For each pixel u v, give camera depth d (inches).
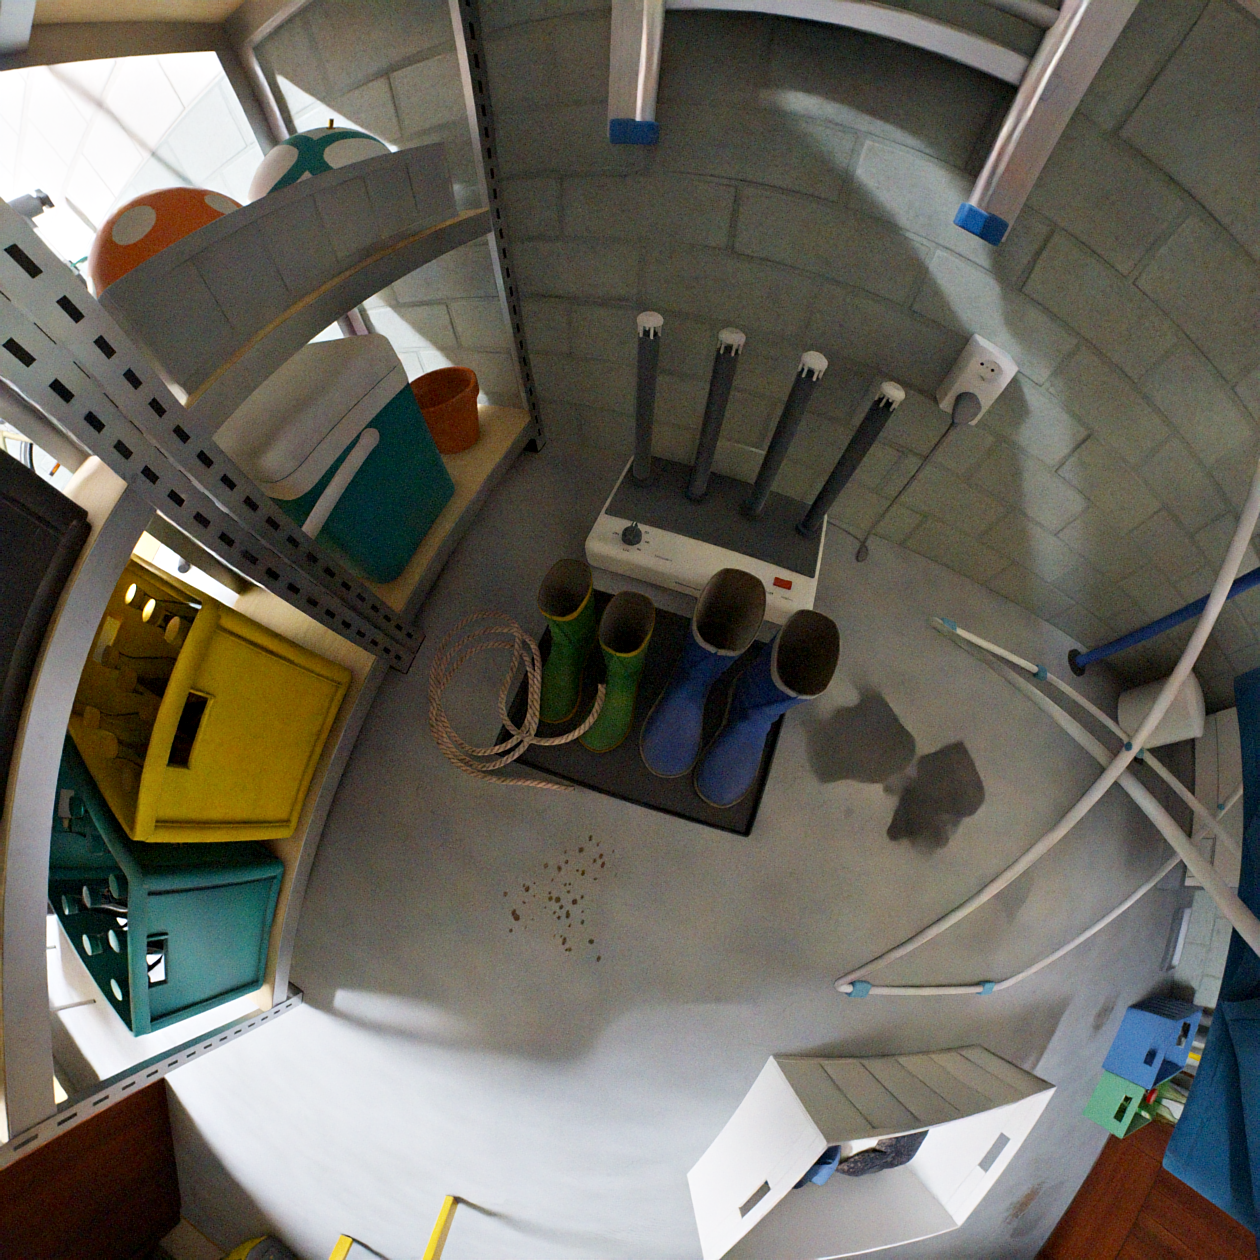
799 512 27.17
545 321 21.37
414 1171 12.25
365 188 6.32
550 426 31.66
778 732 25.01
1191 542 11.63
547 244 15.40
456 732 25.27
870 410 16.10
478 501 27.36
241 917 14.08
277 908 17.23
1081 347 8.74
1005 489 20.63
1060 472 16.60
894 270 11.53
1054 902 21.25
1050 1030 16.15
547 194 11.83
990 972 19.78
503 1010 19.65
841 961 21.07
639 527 26.47
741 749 23.03
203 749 11.96
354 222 7.52
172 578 11.19
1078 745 25.81
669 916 22.17
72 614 4.57
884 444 22.68
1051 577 24.77
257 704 15.02
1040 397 13.31
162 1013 6.10
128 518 5.90
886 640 28.21
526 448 32.57
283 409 12.20
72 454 5.98
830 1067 17.15
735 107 5.25
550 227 14.16
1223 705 17.95
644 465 25.53
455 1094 16.72
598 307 19.63
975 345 12.51
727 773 23.11
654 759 23.54
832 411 22.09
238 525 10.66
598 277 17.42
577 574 21.08
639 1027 19.65
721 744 23.49
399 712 25.50
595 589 27.56
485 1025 19.16
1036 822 23.73
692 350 21.28
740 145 7.39
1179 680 6.26
